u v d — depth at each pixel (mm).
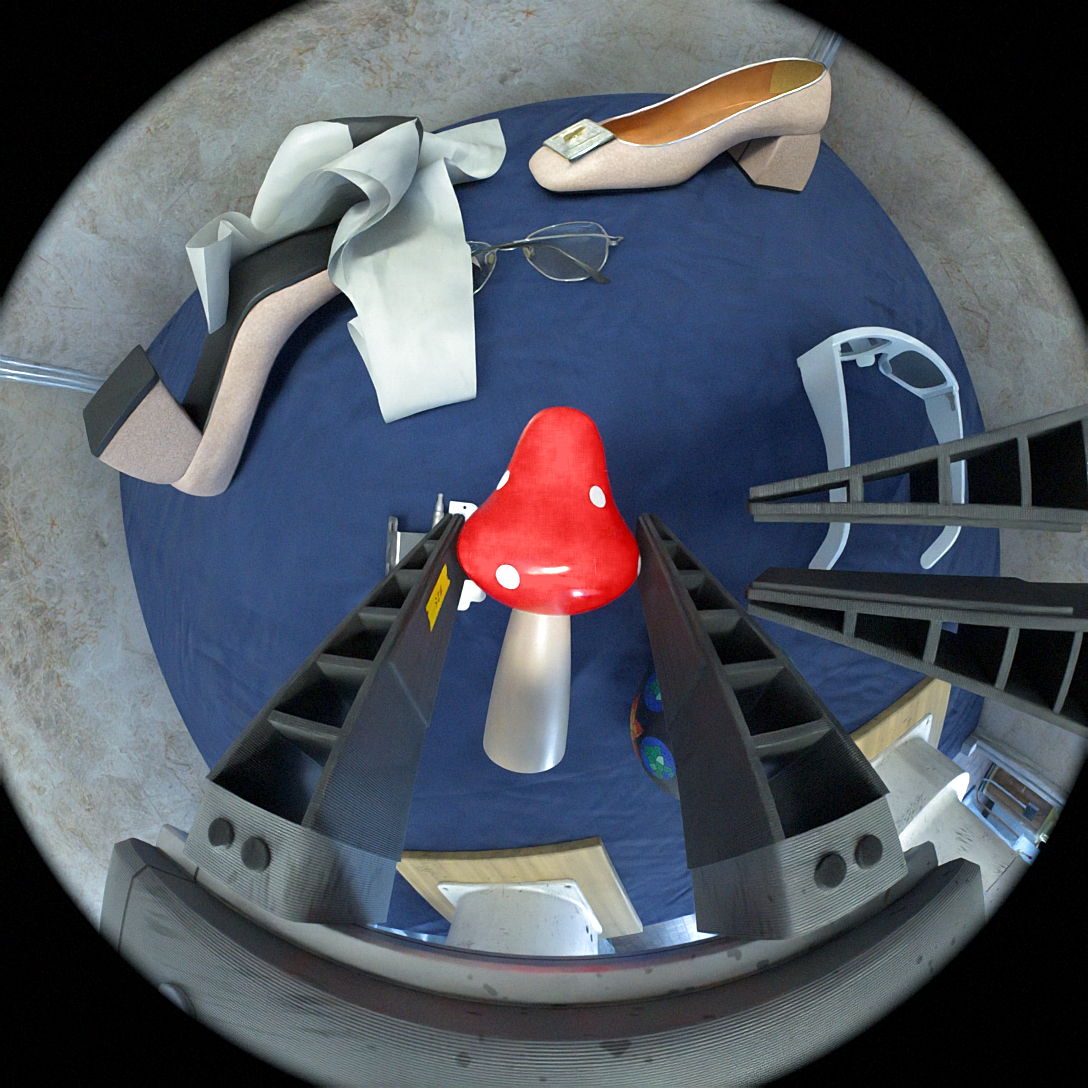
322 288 147
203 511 214
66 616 129
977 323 102
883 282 147
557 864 198
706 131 104
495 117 162
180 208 99
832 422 139
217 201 123
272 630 214
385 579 67
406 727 54
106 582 196
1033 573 101
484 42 75
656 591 74
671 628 63
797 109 60
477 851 215
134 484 226
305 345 193
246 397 164
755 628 51
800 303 162
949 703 168
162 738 207
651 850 204
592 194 167
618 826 204
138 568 234
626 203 166
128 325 161
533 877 202
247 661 221
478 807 211
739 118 86
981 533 154
